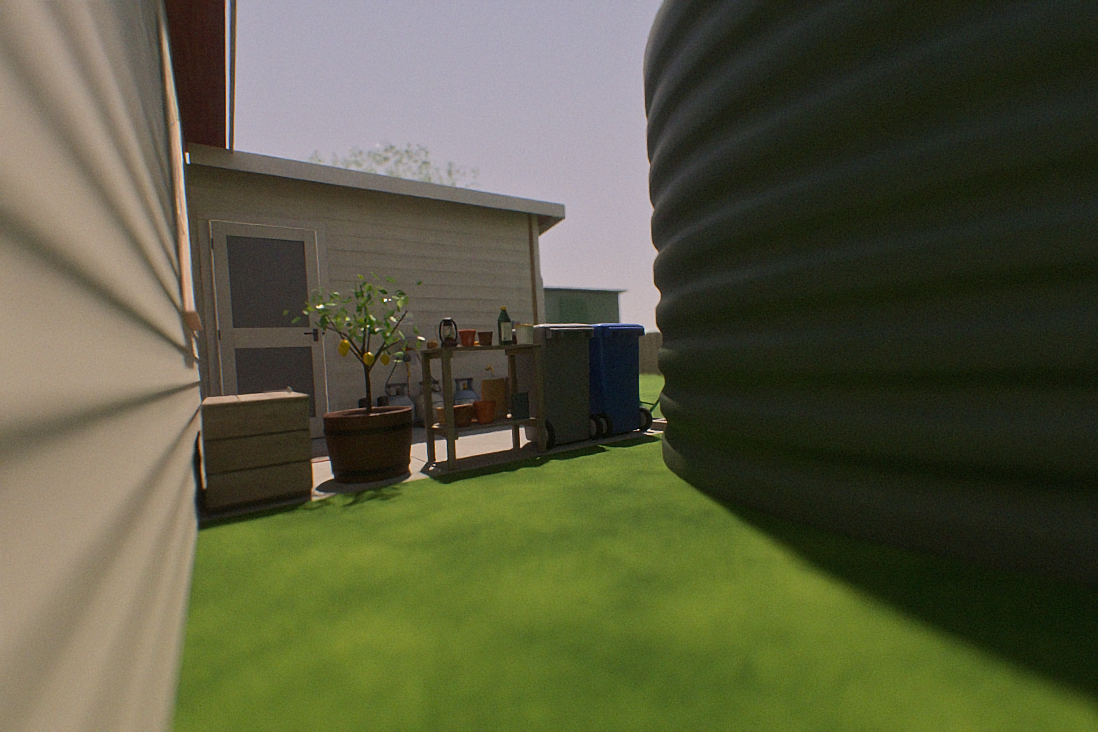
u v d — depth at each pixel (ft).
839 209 5.089
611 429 11.900
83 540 1.520
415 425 17.018
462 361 18.035
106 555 1.863
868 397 5.069
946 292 4.538
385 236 16.520
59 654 1.318
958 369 4.442
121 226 2.686
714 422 6.806
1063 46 3.940
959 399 4.533
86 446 1.692
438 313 17.550
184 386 6.440
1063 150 3.959
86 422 1.712
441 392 17.549
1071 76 3.995
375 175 15.487
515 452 10.988
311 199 15.258
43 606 1.165
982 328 4.333
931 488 4.717
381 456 8.925
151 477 3.088
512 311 19.257
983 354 4.319
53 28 1.707
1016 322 4.206
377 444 8.861
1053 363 4.050
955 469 4.531
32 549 1.160
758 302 5.948
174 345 5.395
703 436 7.257
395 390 16.645
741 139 6.039
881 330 4.893
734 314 6.392
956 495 4.588
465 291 18.157
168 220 5.865
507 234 19.191
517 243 19.455
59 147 1.650
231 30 9.461
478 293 18.453
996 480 4.385
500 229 19.030
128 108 3.331
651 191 9.181
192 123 12.586
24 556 1.114
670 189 7.669
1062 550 4.080
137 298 2.908
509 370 11.687
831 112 5.094
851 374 5.099
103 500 1.813
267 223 14.538
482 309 18.526
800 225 5.461
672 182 7.835
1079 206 3.975
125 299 2.567
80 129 1.857
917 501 4.767
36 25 1.495
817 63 5.244
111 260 2.283
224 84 11.358
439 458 10.803
